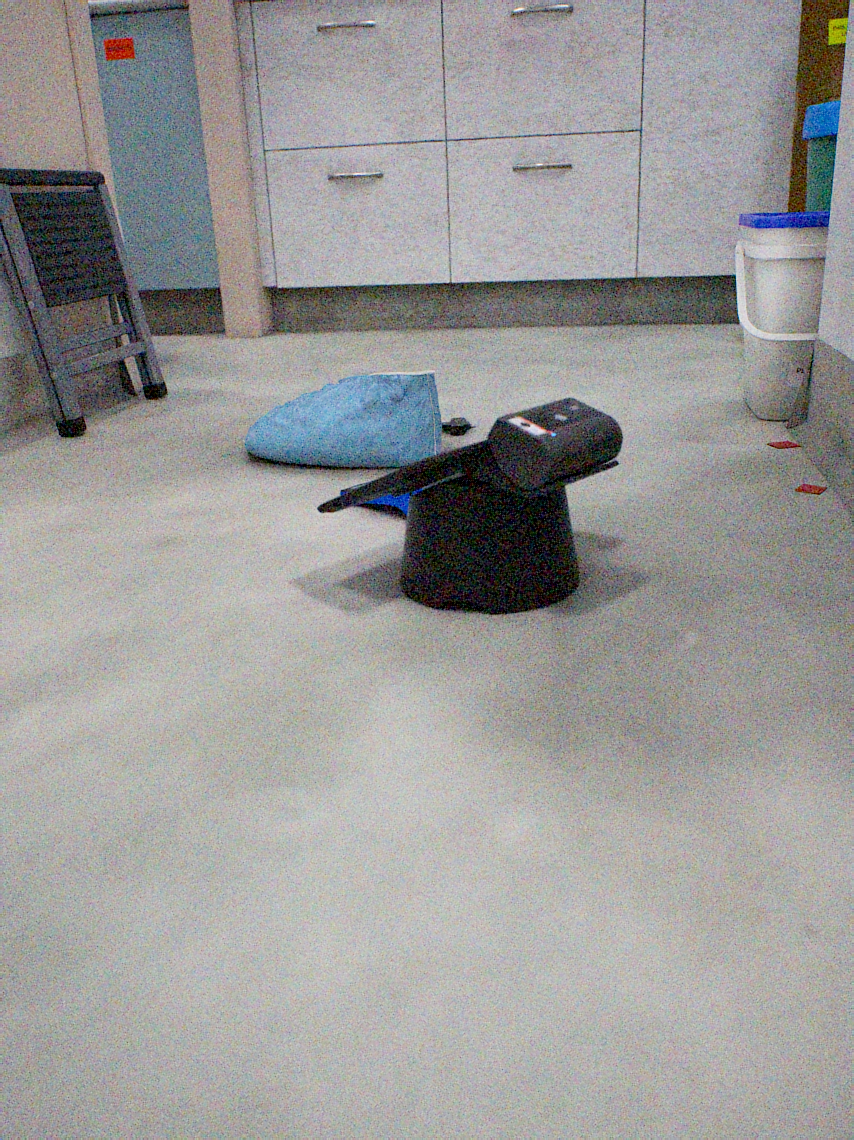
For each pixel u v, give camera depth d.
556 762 0.617
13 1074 0.407
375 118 2.496
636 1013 0.425
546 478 0.767
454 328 2.702
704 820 0.554
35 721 0.695
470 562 0.832
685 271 2.508
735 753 0.618
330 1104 0.388
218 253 2.636
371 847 0.544
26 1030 0.430
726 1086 0.388
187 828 0.567
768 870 0.511
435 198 2.544
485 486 0.816
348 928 0.483
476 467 0.815
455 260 2.594
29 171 1.536
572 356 2.153
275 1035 0.422
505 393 1.780
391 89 2.464
